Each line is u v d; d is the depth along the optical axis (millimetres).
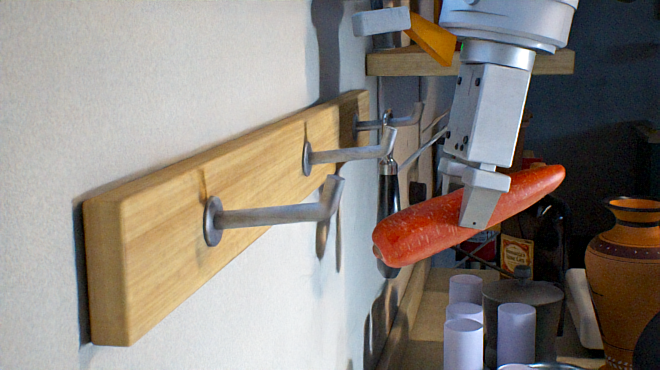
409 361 1063
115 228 266
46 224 250
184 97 355
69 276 264
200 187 331
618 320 942
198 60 370
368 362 875
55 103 254
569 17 580
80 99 269
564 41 583
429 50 600
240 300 438
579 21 4646
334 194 328
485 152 584
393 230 597
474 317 836
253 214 337
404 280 1192
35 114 243
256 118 459
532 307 852
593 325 1050
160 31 329
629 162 4717
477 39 588
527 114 1551
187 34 357
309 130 516
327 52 640
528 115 1550
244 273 443
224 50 404
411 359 1070
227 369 419
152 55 322
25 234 239
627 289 921
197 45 369
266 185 424
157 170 329
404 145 1157
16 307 236
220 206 349
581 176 4786
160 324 335
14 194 234
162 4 331
